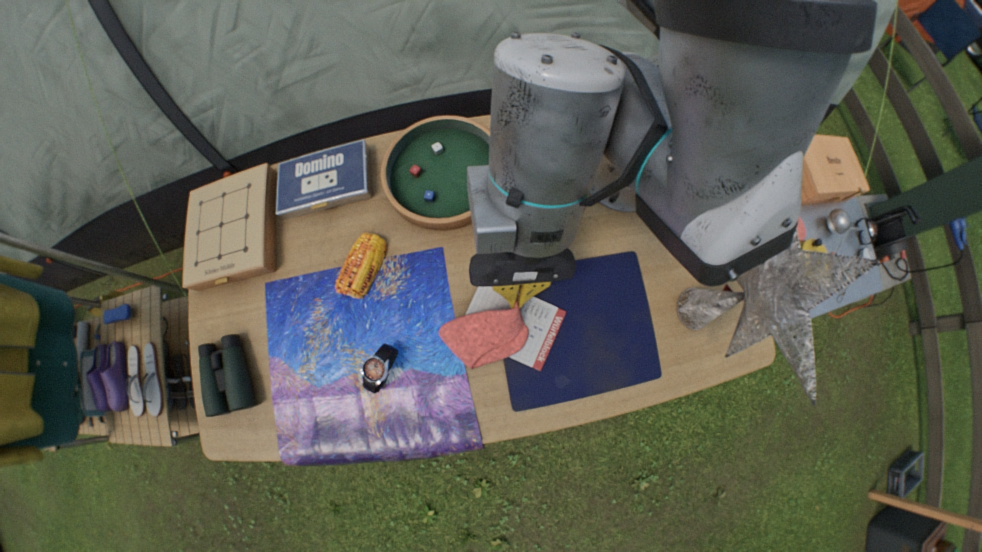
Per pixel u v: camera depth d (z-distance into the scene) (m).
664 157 0.216
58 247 0.920
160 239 1.222
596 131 0.229
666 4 0.118
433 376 0.562
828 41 0.074
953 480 1.005
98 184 0.777
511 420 0.551
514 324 0.533
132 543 1.045
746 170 0.151
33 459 0.300
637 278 0.588
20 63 0.322
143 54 0.502
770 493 1.125
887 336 1.227
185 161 0.858
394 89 0.889
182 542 1.082
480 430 0.548
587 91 0.197
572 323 0.575
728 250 0.187
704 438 1.187
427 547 1.125
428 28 0.726
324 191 0.587
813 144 0.640
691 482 1.155
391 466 1.186
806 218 0.699
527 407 0.552
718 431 1.190
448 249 0.601
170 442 0.713
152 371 0.737
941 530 0.629
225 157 0.909
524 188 0.276
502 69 0.210
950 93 0.676
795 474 1.134
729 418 1.198
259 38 0.611
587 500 1.156
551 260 0.405
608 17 0.745
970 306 0.794
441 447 0.540
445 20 0.713
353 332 0.576
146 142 0.727
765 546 1.074
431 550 1.123
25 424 0.296
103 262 1.191
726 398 1.214
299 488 1.162
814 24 0.072
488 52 0.831
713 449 1.177
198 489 1.142
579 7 0.716
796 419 1.183
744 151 0.142
